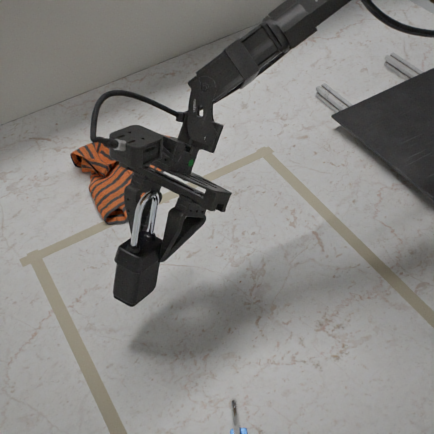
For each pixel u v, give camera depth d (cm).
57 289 94.5
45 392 83.4
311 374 81.5
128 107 122.4
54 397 82.7
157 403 80.8
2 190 110.0
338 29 133.3
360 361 82.1
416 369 80.7
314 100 118.6
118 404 81.2
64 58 120.5
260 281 92.0
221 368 83.2
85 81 125.5
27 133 119.8
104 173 107.1
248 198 103.3
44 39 116.5
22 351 87.9
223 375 82.5
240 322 87.7
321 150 109.3
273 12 78.1
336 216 99.0
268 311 88.4
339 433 76.1
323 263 93.1
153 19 124.9
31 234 102.4
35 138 118.7
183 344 86.2
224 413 79.1
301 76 123.9
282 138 112.4
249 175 106.9
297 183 104.6
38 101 123.1
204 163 109.9
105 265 96.7
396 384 79.6
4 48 114.0
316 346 84.1
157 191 84.7
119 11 120.4
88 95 126.2
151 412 80.1
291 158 108.7
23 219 104.8
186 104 121.4
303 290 90.3
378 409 77.7
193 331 87.4
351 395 79.2
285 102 119.0
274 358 83.5
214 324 87.8
